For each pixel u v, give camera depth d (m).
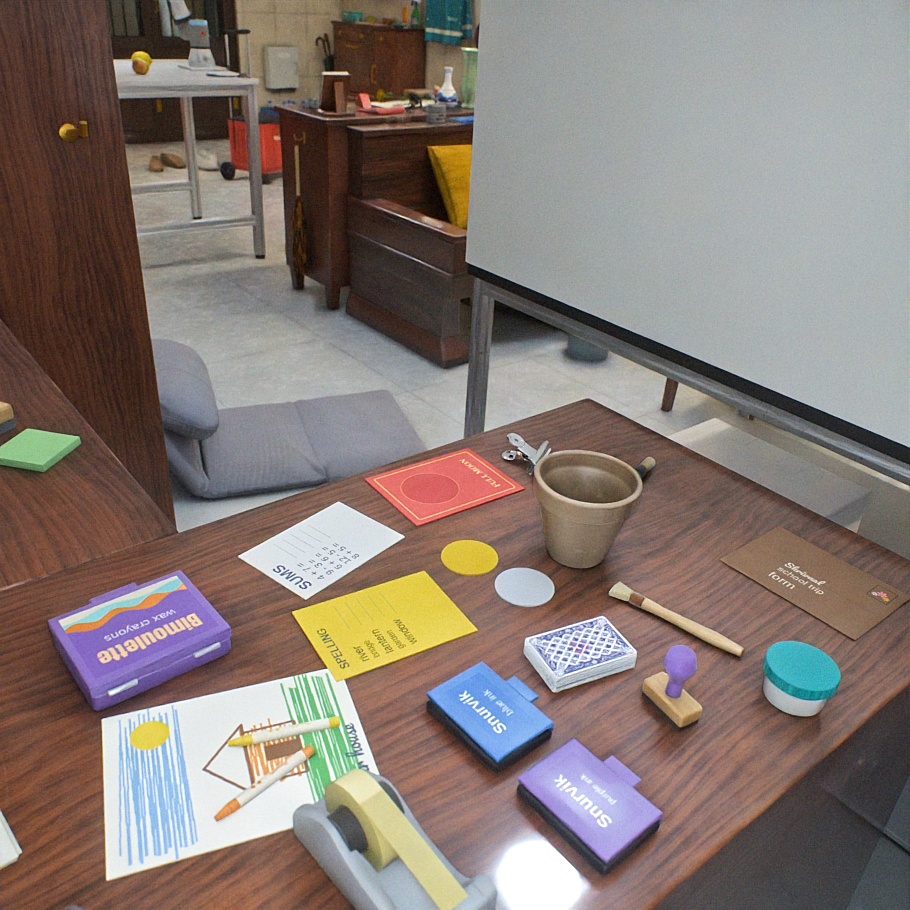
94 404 1.762
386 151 3.350
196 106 7.082
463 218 3.420
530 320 3.739
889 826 1.251
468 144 3.585
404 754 0.672
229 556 0.888
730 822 0.632
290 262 3.890
